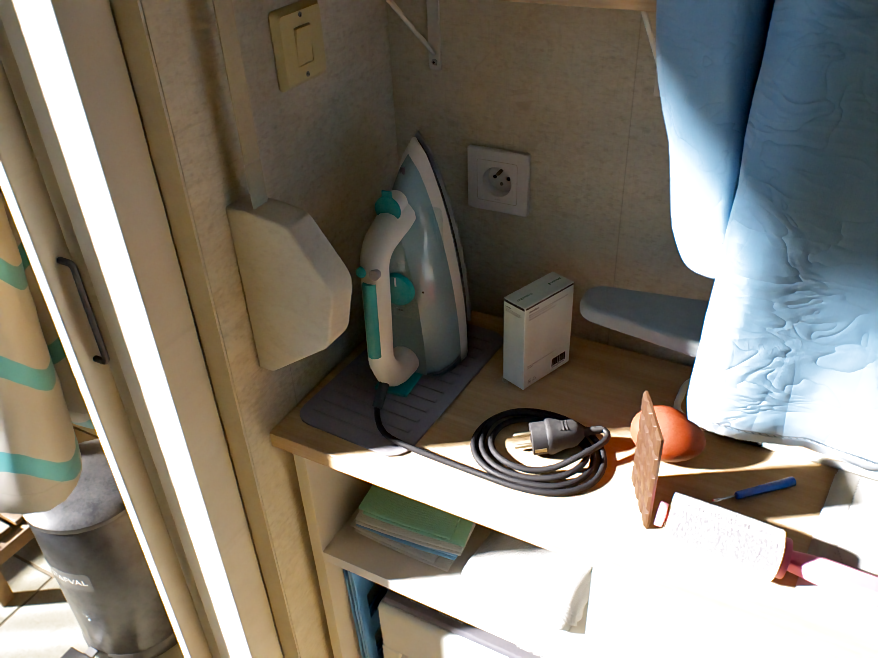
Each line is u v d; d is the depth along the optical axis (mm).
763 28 510
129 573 1484
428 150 884
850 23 428
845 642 668
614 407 928
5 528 1736
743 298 525
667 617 766
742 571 714
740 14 491
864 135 458
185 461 877
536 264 1035
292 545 1050
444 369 980
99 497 1416
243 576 1018
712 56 515
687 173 577
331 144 909
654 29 810
